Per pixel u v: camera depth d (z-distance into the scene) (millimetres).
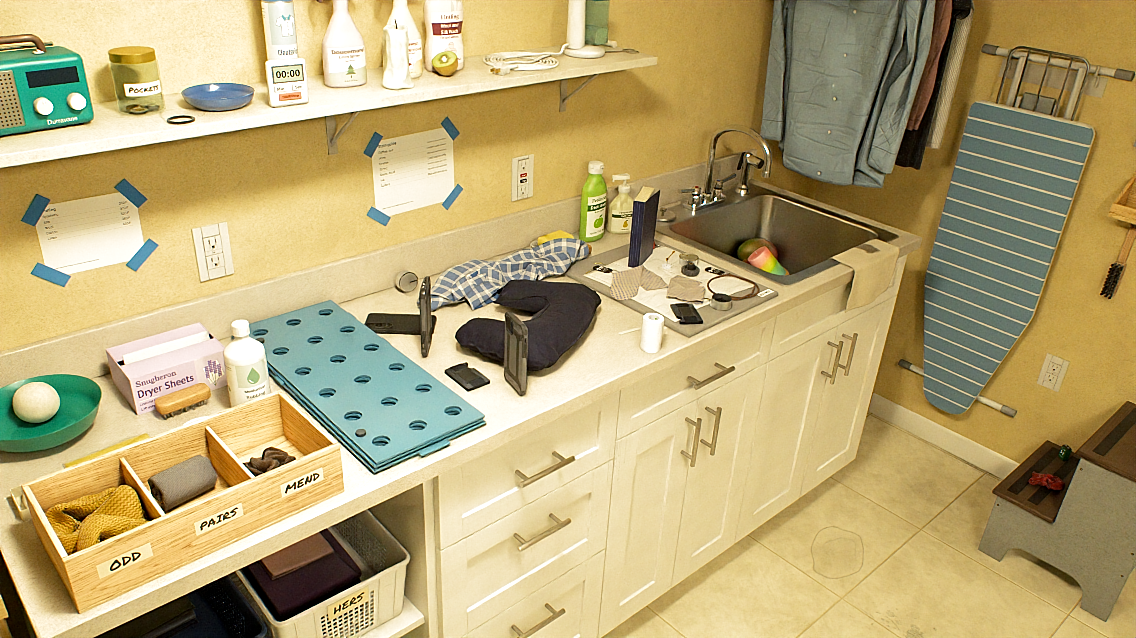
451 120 1996
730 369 2002
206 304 1743
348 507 1381
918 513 2806
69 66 1314
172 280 1695
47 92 1305
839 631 2355
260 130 1698
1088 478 2346
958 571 2579
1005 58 2597
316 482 1343
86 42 1436
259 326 1802
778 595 2462
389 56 1631
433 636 1736
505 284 2061
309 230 1858
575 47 1990
